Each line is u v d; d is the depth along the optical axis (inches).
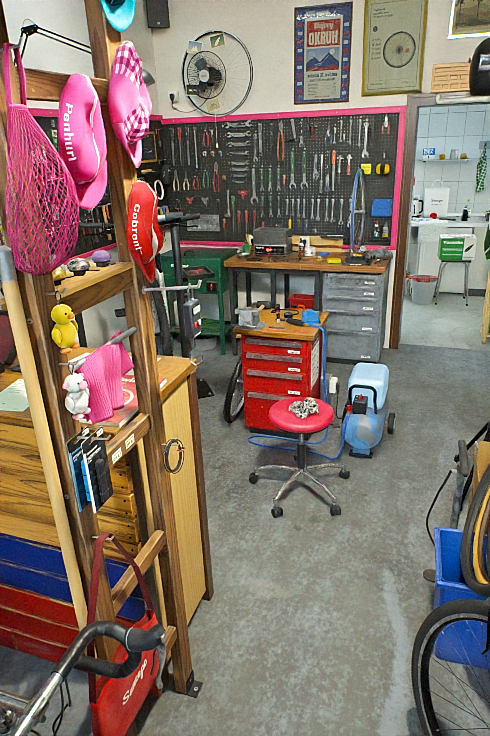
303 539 102.22
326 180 174.08
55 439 43.11
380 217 174.35
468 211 247.63
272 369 128.34
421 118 245.64
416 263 249.28
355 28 157.00
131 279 50.63
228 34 166.35
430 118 244.46
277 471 123.36
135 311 52.27
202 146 184.70
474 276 242.43
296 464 115.29
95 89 42.74
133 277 50.84
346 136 168.29
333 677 75.97
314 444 133.59
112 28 43.54
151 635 41.40
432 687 74.08
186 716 71.58
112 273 47.13
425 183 255.58
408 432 137.30
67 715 72.29
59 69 137.13
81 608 48.40
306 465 114.81
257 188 183.88
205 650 80.74
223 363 184.09
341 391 160.67
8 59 32.37
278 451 131.20
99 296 46.02
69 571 46.56
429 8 149.37
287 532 104.19
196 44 170.30
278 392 130.28
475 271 241.47
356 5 154.72
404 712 71.02
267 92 171.70
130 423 54.82
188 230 198.32
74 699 74.34
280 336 122.94
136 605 67.46
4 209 36.04
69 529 45.35
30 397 39.80
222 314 184.87
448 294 251.93
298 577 93.45
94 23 42.83
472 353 184.33
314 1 157.75
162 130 186.93
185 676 73.13
